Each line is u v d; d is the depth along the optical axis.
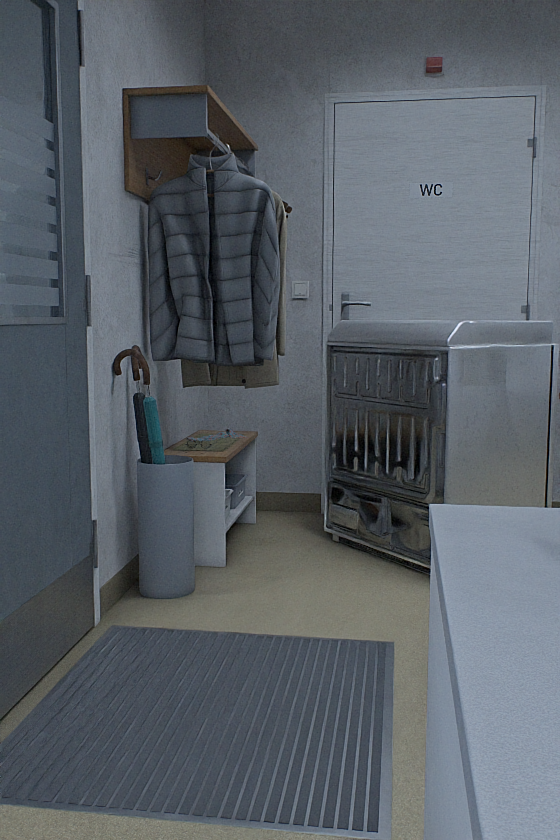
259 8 3.857
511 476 3.170
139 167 2.924
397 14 3.770
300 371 4.042
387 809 1.635
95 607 2.599
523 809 0.408
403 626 2.608
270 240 2.908
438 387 2.990
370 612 2.731
